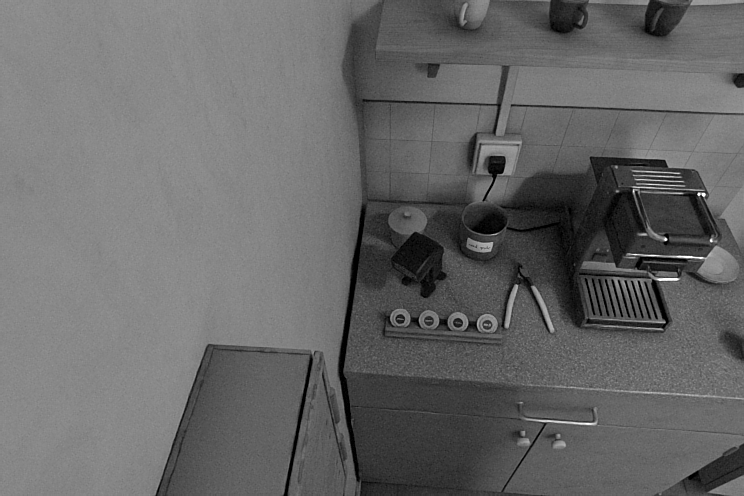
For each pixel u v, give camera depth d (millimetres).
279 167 512
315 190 703
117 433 246
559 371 1006
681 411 1056
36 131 183
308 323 704
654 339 1052
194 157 316
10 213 173
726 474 1521
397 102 1096
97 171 220
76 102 204
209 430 311
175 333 303
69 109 200
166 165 281
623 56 789
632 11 889
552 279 1154
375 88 1083
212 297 356
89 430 224
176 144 292
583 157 1172
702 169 1171
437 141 1167
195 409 320
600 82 1033
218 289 367
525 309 1101
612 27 851
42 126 186
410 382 1050
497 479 1508
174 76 285
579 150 1158
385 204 1318
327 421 389
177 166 294
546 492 1575
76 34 202
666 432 1142
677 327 1070
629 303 1057
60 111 195
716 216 1295
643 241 863
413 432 1264
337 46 828
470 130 1137
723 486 1543
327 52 743
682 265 891
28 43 178
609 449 1249
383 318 1088
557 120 1100
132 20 240
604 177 963
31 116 181
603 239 1019
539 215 1286
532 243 1225
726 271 1145
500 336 1041
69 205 203
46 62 187
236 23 375
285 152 532
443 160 1209
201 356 343
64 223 201
